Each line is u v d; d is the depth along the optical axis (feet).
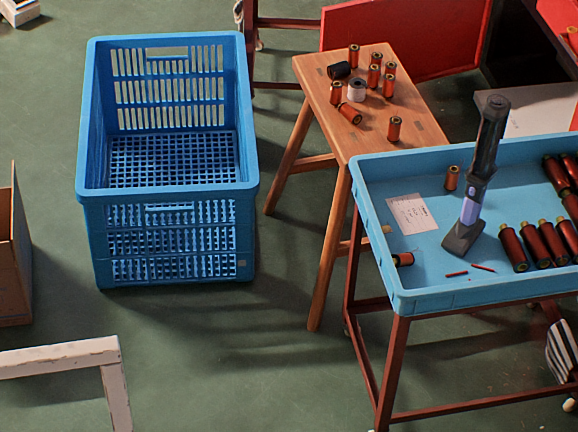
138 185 8.740
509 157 6.695
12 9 10.318
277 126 9.420
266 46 10.308
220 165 8.947
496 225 6.354
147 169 8.886
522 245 6.237
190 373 7.421
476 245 6.227
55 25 10.495
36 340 7.587
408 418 6.801
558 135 6.656
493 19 8.830
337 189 7.005
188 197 7.193
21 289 7.385
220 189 7.175
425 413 6.798
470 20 8.761
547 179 6.671
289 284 8.059
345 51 7.456
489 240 6.260
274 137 9.309
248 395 7.299
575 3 7.220
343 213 7.102
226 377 7.406
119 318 7.765
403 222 6.347
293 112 9.571
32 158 9.024
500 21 8.942
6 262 7.137
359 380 7.419
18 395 7.228
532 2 8.002
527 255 6.178
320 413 7.206
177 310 7.839
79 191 7.122
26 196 8.679
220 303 7.901
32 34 10.374
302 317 7.825
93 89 8.079
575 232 6.184
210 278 7.964
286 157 7.975
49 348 3.869
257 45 10.179
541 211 6.455
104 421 7.101
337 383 7.395
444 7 8.516
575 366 7.179
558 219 6.303
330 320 7.812
